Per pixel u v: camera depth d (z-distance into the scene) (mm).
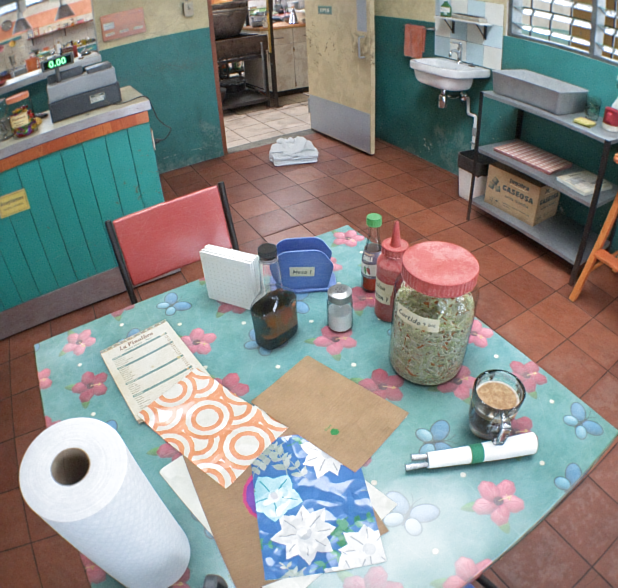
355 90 3290
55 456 379
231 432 674
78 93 1711
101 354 813
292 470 618
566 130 2224
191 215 1221
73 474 404
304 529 543
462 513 547
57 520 324
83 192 1855
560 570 1031
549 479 568
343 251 1063
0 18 6767
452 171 3215
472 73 2445
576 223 2348
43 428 1537
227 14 4050
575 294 1988
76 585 1043
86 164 1797
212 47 3111
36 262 1882
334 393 733
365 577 486
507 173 2328
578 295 2007
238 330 864
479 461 595
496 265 2282
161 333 860
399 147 3648
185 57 3051
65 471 393
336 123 3676
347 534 534
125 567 403
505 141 2479
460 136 3005
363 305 908
